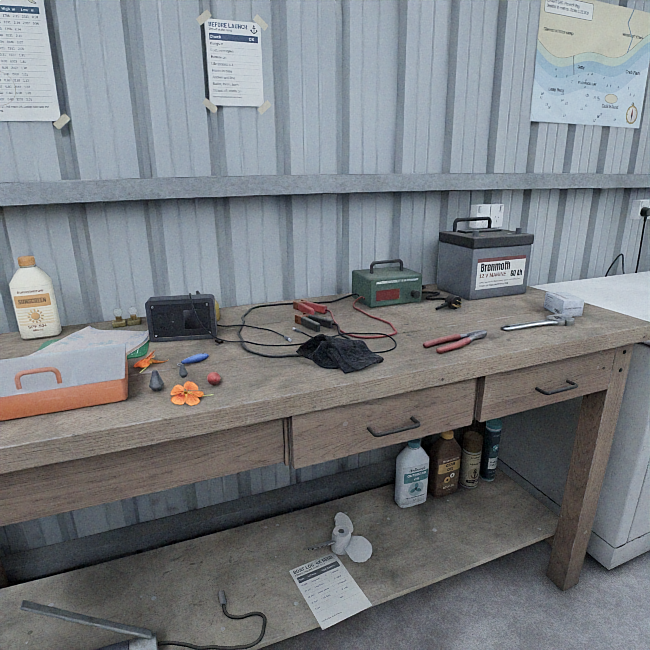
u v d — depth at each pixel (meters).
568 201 1.815
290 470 1.714
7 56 1.036
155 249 1.315
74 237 1.215
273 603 1.207
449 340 1.037
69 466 0.732
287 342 1.054
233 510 1.576
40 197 1.090
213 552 1.375
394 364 0.929
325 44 1.298
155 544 1.488
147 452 0.776
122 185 1.150
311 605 1.201
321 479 1.734
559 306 1.220
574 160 1.766
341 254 1.539
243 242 1.379
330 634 1.317
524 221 1.775
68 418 0.733
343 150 1.432
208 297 1.053
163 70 1.170
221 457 0.832
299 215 1.419
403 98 1.437
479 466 1.629
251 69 1.243
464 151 1.571
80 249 1.241
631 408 1.337
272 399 0.799
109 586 1.255
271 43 1.245
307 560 1.345
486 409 1.029
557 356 1.046
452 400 0.981
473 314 1.243
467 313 1.252
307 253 1.468
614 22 1.646
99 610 1.182
